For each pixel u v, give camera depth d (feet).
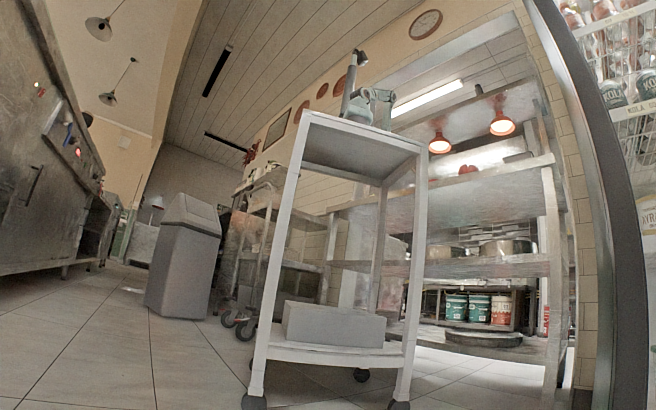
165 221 5.444
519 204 3.604
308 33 8.240
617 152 1.050
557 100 3.068
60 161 2.814
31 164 2.037
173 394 1.831
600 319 1.740
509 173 2.819
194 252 5.247
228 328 5.224
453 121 4.597
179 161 18.219
